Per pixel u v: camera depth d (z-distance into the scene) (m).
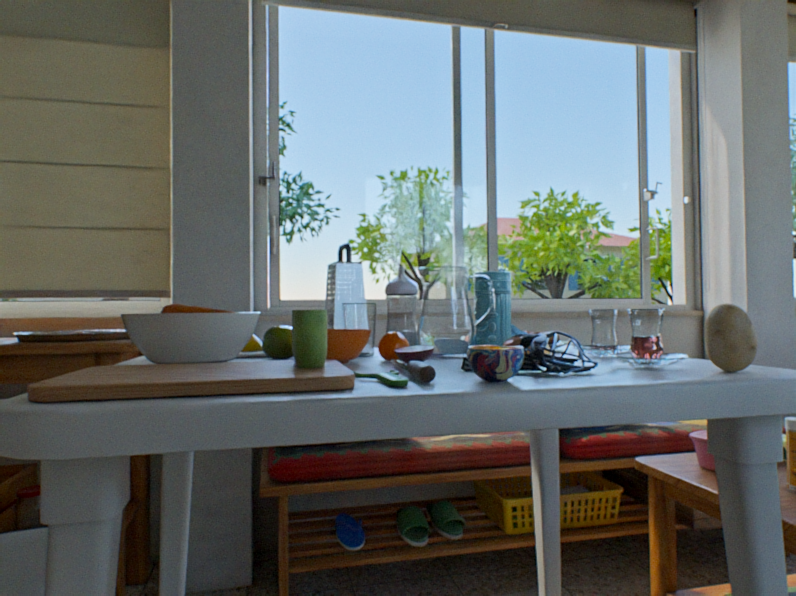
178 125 1.574
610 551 1.787
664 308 2.199
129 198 1.709
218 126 1.598
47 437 0.483
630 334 2.134
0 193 1.630
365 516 1.746
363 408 0.544
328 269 1.174
